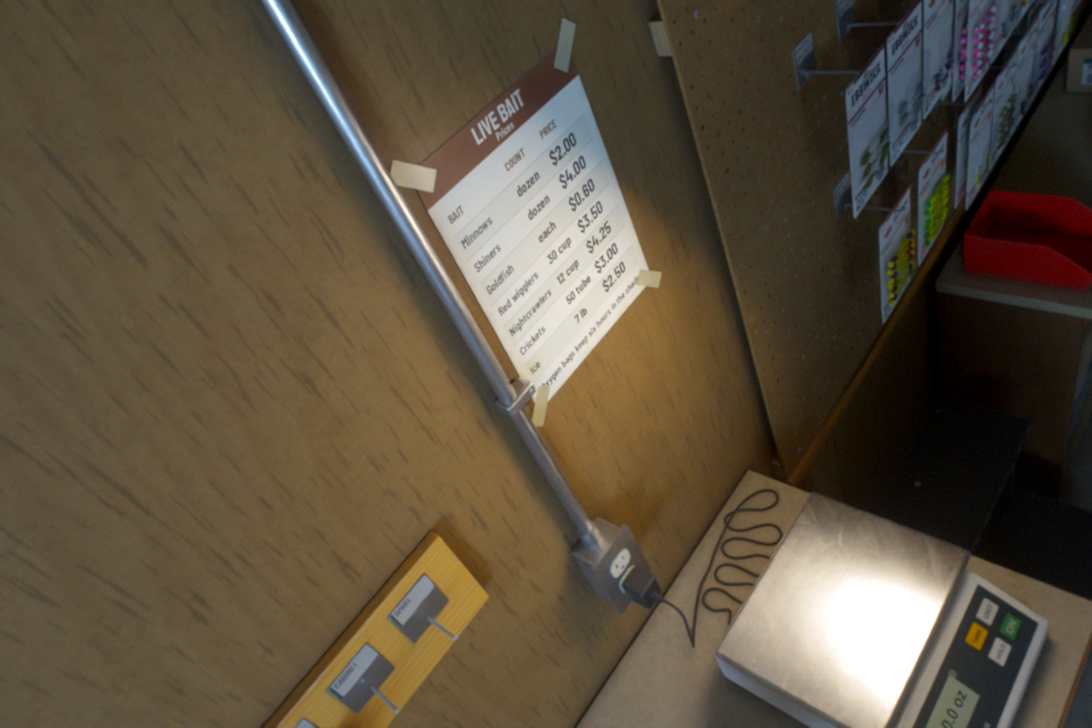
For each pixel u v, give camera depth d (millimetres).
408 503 708
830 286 1220
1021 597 923
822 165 1100
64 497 489
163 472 533
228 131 510
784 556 954
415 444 697
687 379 1014
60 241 454
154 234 491
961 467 1503
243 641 613
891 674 811
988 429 1539
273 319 566
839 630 865
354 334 621
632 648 1065
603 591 943
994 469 1474
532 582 875
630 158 821
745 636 901
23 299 447
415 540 725
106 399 494
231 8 492
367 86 576
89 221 462
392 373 659
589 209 791
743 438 1177
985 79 1548
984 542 1876
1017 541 1604
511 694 898
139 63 461
